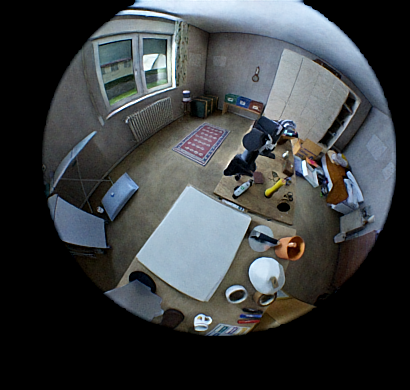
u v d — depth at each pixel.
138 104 1.317
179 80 1.642
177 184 1.330
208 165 1.615
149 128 1.717
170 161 1.571
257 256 0.333
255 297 0.155
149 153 1.621
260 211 0.537
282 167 0.797
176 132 2.097
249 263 0.309
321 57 0.745
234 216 0.451
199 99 2.385
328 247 0.650
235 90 2.532
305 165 1.608
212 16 0.623
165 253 0.285
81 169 0.614
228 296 0.163
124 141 1.361
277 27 0.590
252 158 0.354
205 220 0.424
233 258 0.312
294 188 0.662
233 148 1.949
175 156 1.653
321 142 1.799
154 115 1.684
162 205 1.099
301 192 1.426
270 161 0.827
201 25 0.967
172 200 1.170
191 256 0.301
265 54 1.467
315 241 0.806
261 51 1.448
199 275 0.242
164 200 1.148
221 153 1.822
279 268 0.197
